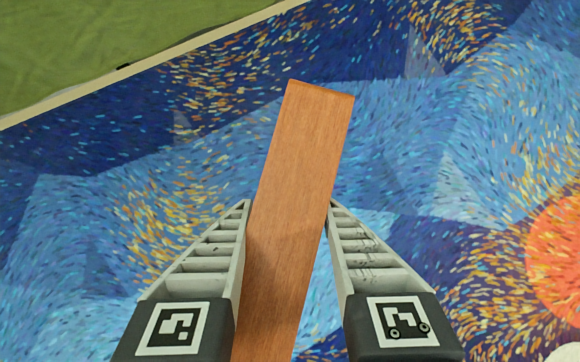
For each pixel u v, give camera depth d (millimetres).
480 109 549
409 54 567
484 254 515
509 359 492
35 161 560
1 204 551
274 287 145
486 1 577
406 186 534
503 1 576
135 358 89
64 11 440
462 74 559
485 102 551
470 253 516
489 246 517
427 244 520
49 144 564
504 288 507
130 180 550
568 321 497
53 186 553
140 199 545
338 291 126
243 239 141
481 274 511
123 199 546
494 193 528
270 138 553
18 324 521
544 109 546
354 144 547
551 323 498
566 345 490
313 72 568
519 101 549
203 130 559
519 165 534
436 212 527
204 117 562
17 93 537
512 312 502
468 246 518
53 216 545
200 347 92
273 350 140
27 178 556
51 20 443
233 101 565
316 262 521
